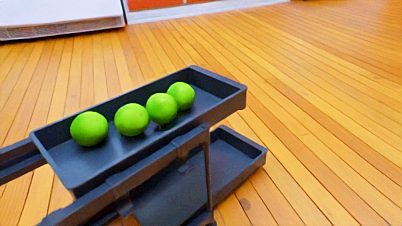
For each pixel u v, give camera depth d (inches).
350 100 37.32
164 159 15.07
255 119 34.67
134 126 16.57
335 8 76.49
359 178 26.07
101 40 64.28
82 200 12.69
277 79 43.46
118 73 48.28
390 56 48.28
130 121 16.45
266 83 42.53
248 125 33.83
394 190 24.91
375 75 42.86
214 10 80.57
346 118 33.97
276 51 53.25
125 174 13.88
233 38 60.81
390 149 29.17
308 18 70.21
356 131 31.80
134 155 14.48
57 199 25.75
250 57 51.41
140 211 22.97
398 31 58.04
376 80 41.53
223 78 20.76
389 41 53.96
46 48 60.70
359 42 54.59
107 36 66.14
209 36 62.79
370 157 28.29
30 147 16.71
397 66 44.96
